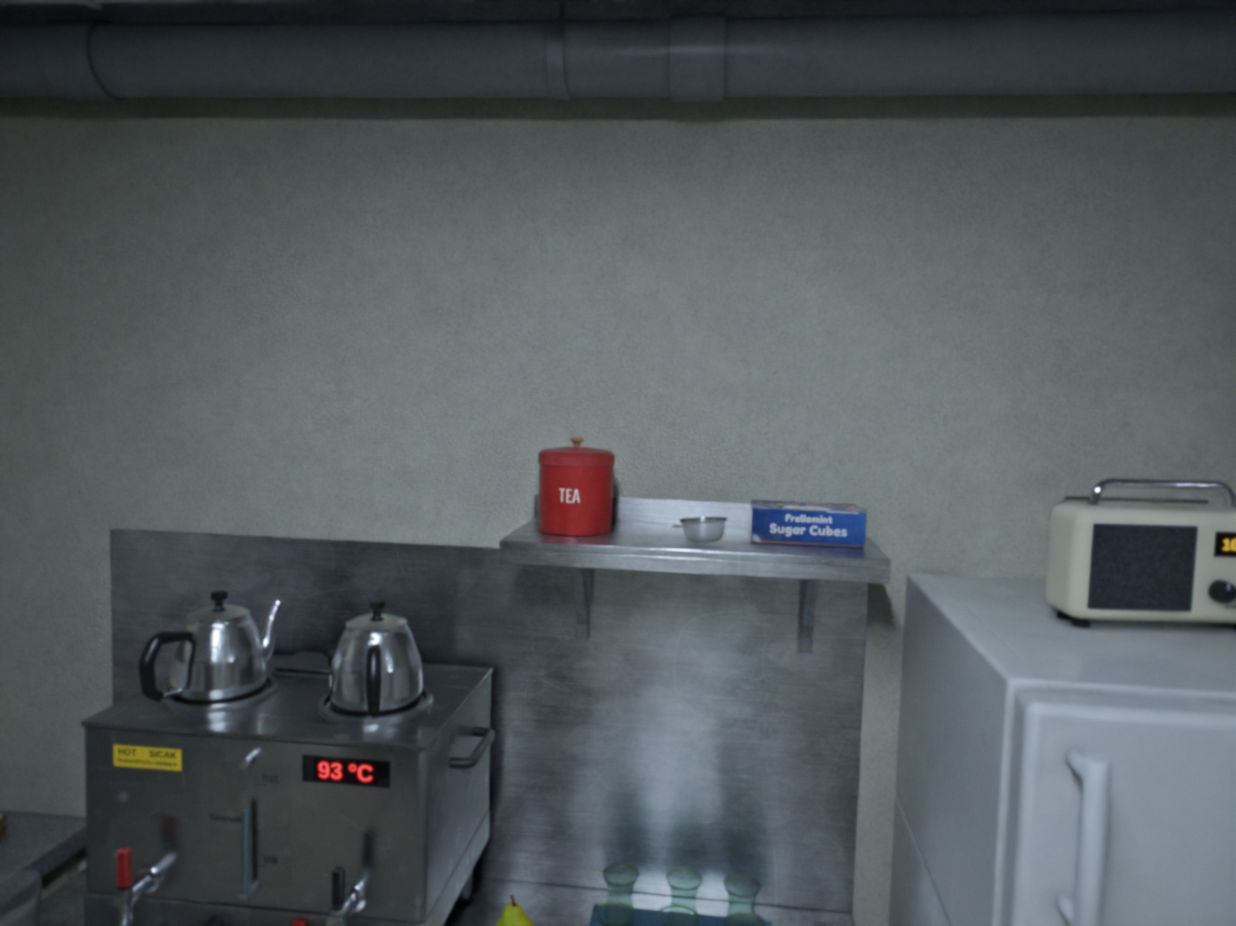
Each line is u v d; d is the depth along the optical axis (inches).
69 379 64.38
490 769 62.66
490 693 60.24
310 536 63.22
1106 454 56.64
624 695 61.13
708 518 51.12
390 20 58.24
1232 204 54.68
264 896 49.08
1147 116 54.84
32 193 63.58
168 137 62.11
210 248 62.39
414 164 60.28
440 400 61.36
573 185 59.16
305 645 63.53
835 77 51.68
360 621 51.79
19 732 67.06
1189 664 39.38
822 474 58.77
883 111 56.56
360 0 55.32
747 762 60.51
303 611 63.35
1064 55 49.63
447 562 61.84
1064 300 56.21
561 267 59.68
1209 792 33.60
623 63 52.46
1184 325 55.52
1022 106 55.61
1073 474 56.96
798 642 59.28
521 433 60.88
